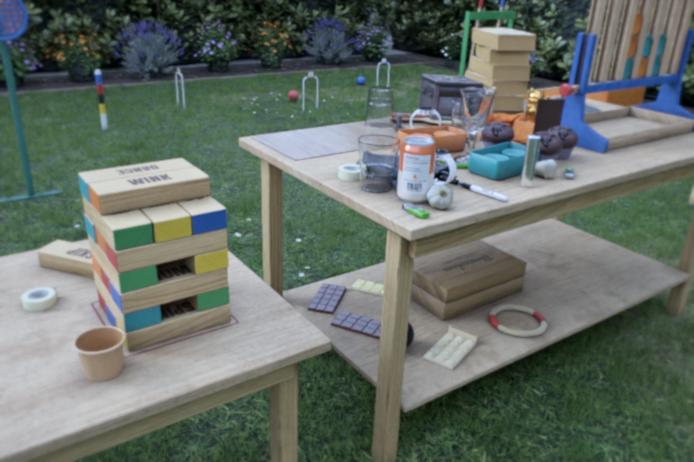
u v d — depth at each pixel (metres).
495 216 1.139
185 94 4.878
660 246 2.472
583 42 1.483
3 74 4.699
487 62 1.690
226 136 3.770
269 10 6.499
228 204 2.728
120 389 0.897
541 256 1.973
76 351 0.979
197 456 1.344
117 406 0.863
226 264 1.025
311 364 1.646
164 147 3.506
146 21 5.914
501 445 1.408
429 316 1.610
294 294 1.692
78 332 1.028
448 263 1.693
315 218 2.576
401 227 1.042
